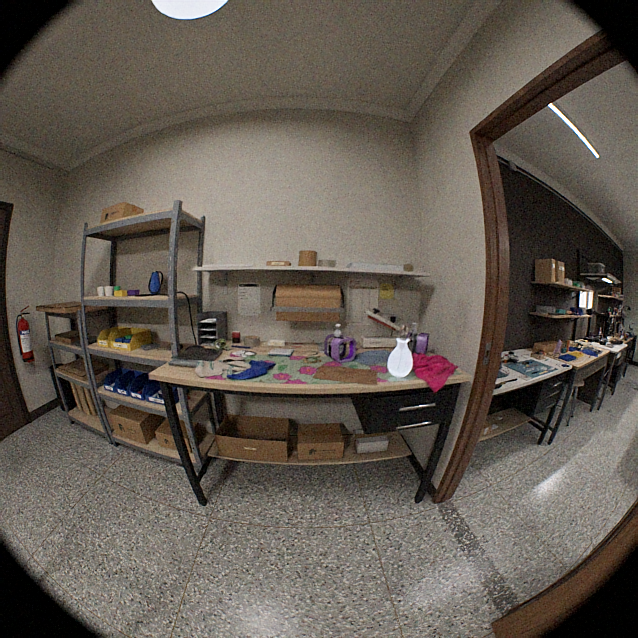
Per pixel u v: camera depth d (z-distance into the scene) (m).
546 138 0.869
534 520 0.469
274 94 1.125
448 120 0.855
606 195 0.929
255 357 1.072
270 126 1.248
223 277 1.302
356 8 0.396
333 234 1.364
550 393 0.999
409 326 1.459
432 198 1.202
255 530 0.764
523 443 1.181
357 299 1.415
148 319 1.334
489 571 0.319
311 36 0.614
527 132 0.939
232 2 0.296
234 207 1.303
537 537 0.348
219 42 0.560
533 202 1.435
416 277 1.427
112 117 0.816
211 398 1.424
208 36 0.490
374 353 1.180
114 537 0.372
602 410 0.988
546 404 1.008
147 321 1.335
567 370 1.049
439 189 1.108
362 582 0.469
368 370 0.939
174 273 0.990
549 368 1.019
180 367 0.844
